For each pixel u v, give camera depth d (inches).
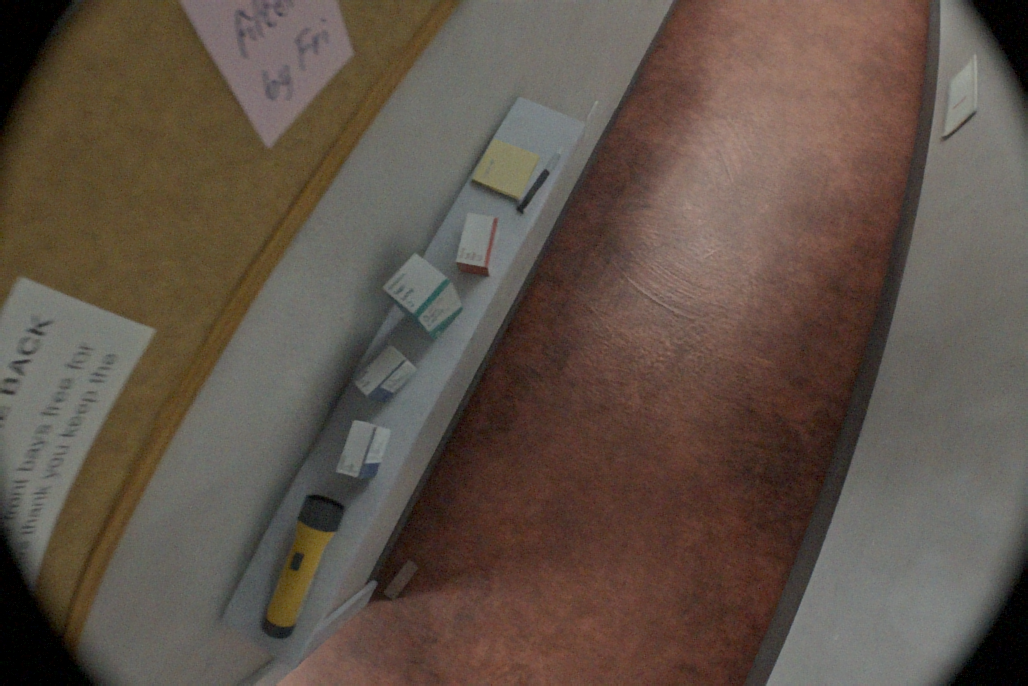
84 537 11.27
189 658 20.44
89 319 9.28
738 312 65.83
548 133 28.76
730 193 70.42
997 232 46.11
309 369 20.66
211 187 11.07
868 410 57.99
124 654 15.19
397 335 25.73
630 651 55.39
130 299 10.19
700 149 72.35
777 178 71.04
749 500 59.62
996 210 47.35
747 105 74.44
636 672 54.75
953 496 38.68
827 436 61.43
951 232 55.08
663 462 60.99
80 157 7.71
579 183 69.26
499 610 56.83
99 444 10.85
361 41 13.59
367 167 17.89
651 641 55.64
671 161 71.85
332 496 23.69
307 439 23.49
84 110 7.36
